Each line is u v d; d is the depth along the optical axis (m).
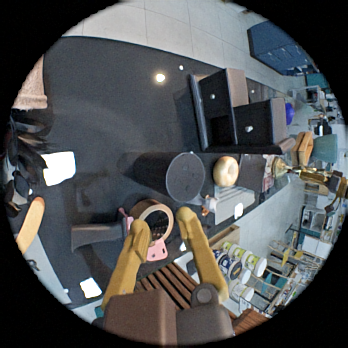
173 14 1.466
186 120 0.449
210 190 0.544
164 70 0.389
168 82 0.400
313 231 5.182
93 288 0.335
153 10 1.329
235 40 2.121
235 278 1.734
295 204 4.793
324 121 1.818
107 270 0.354
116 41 0.308
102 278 0.347
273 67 2.748
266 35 2.049
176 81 0.414
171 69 0.401
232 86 0.363
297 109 1.060
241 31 2.203
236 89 0.374
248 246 2.985
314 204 5.514
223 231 2.340
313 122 1.447
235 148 0.387
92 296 0.334
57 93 0.262
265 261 1.739
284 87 3.364
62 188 0.286
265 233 3.443
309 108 1.310
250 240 3.001
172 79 0.406
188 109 0.449
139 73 0.352
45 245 0.271
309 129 1.339
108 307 0.066
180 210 0.164
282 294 2.947
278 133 0.326
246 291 1.606
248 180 0.654
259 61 2.571
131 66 0.338
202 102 0.438
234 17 2.082
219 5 1.867
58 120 0.269
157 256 0.352
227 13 1.978
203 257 0.117
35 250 0.258
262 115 0.322
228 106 0.376
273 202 3.497
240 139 0.385
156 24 1.375
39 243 0.264
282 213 4.028
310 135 1.142
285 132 0.357
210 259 0.114
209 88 0.406
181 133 0.443
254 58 2.459
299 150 1.077
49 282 0.273
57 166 0.277
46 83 0.247
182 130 0.444
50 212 0.276
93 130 0.310
